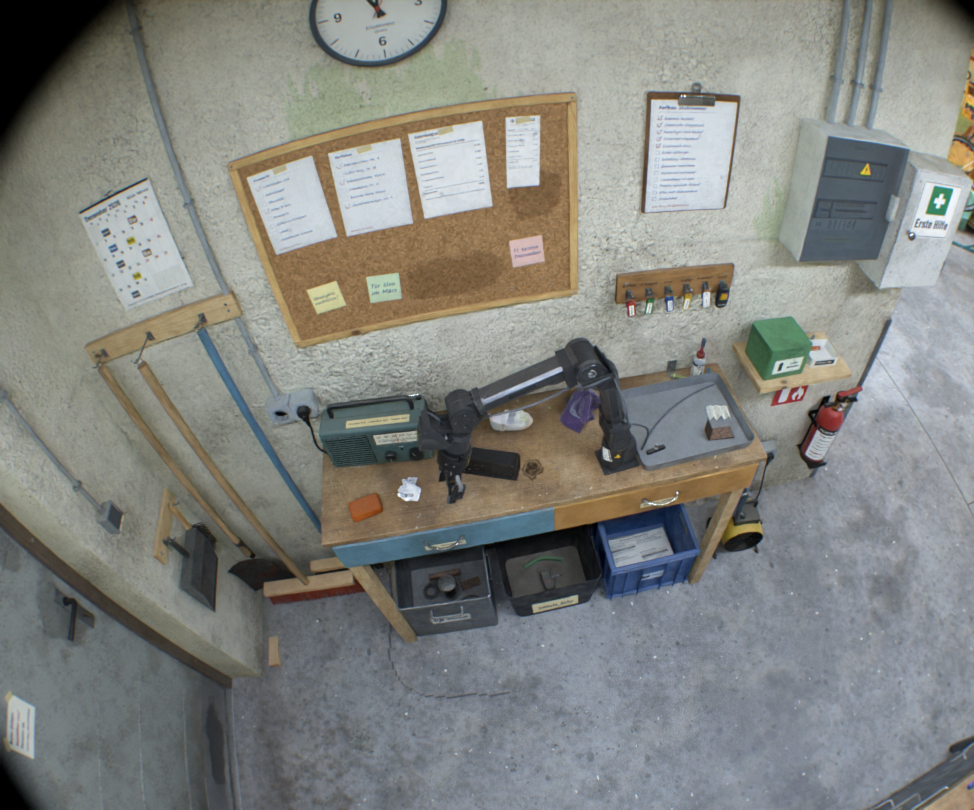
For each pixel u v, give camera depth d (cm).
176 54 68.0
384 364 147.2
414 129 97.0
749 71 96.1
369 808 171.8
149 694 142.0
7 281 82.0
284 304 122.1
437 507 145.5
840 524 233.7
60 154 71.8
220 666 188.9
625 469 149.6
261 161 93.0
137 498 142.5
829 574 219.6
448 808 172.7
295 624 218.2
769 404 196.8
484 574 230.5
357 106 91.0
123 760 113.3
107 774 102.6
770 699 190.3
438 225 116.5
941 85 94.8
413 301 131.5
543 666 206.2
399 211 111.3
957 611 199.2
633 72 95.3
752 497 245.8
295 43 76.1
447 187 109.3
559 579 227.8
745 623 210.6
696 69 95.6
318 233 110.4
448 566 233.3
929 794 106.5
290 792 173.6
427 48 84.4
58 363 106.7
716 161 114.4
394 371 149.9
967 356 298.7
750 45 90.6
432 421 120.3
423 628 208.5
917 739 167.9
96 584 126.3
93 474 120.3
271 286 117.2
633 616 216.5
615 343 158.2
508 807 172.8
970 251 370.0
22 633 89.0
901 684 184.4
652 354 164.7
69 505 106.4
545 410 163.2
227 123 84.8
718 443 153.2
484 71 91.0
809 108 104.3
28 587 96.9
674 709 192.3
